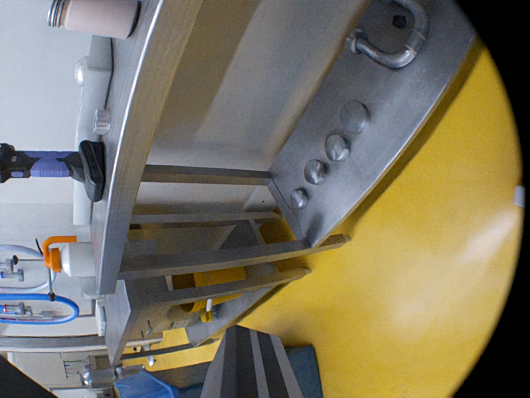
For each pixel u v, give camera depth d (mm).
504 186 446
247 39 702
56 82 610
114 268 505
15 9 408
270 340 66
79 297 1577
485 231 507
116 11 249
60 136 739
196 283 1098
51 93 627
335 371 976
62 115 691
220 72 767
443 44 417
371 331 860
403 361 701
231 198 1270
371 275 899
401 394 659
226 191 1218
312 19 690
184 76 741
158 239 1335
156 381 895
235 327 69
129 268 591
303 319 1192
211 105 851
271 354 57
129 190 362
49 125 696
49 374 5446
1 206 831
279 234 1373
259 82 834
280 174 997
